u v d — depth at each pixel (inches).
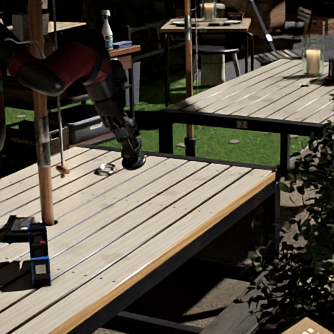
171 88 328.98
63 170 99.22
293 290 75.76
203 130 263.94
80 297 80.43
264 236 121.87
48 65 76.82
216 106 158.38
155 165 122.62
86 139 227.41
